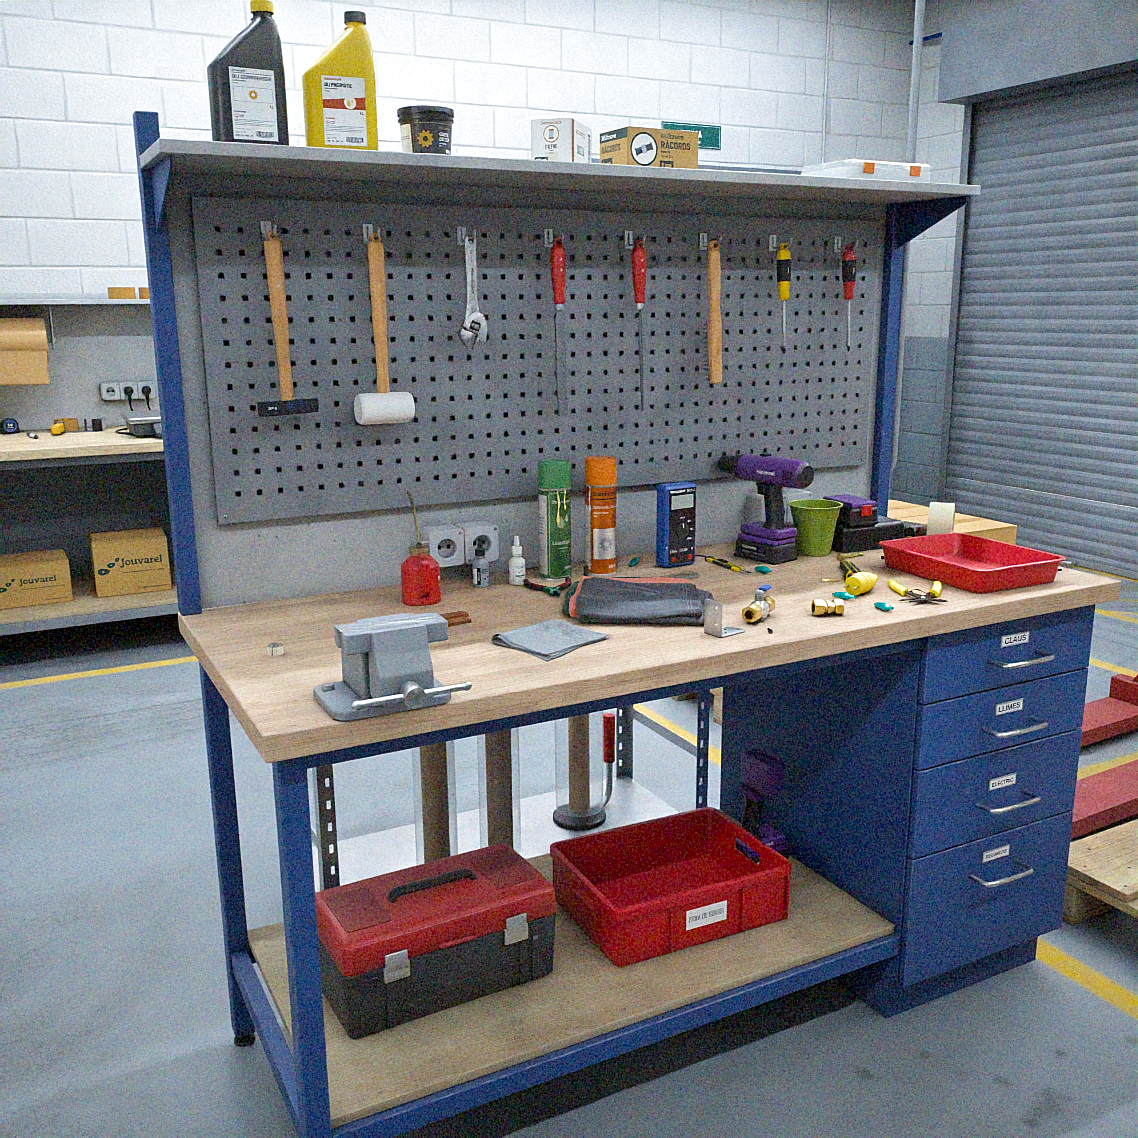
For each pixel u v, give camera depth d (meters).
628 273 2.271
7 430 4.754
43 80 4.678
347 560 2.139
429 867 2.051
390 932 1.842
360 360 2.049
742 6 6.148
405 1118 1.713
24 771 3.500
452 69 5.472
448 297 2.127
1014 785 2.215
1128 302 5.684
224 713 2.032
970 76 6.082
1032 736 2.210
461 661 1.723
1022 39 5.765
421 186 2.059
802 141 6.512
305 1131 1.631
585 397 2.283
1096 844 2.669
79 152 4.794
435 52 5.416
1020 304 6.272
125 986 2.384
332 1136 1.660
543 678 1.641
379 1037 1.855
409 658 1.455
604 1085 2.069
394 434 2.108
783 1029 2.224
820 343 2.538
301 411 1.960
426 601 2.045
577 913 2.179
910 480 7.241
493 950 1.945
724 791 2.663
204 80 4.967
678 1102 2.023
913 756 2.085
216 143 1.657
